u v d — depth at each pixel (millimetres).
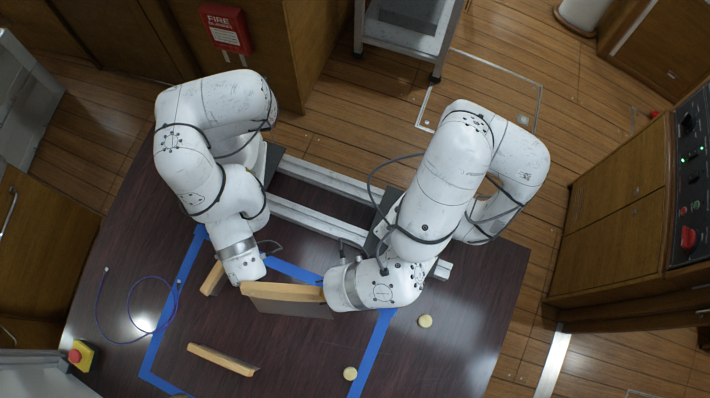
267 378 920
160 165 509
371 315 959
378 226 961
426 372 921
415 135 2032
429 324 932
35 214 1354
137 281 979
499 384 1713
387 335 946
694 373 1650
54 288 1600
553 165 1992
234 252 712
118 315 955
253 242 740
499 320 950
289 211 984
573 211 1781
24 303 1387
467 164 447
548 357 1735
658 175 1088
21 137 1882
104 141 2052
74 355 848
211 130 743
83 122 2092
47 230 1460
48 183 2006
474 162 446
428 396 905
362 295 592
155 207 1031
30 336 1244
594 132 2049
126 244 1005
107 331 943
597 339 1749
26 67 1724
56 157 2036
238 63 1758
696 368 1657
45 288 1529
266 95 588
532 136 513
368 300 591
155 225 1018
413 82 2116
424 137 2029
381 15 1920
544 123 2057
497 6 2286
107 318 952
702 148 851
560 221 1912
